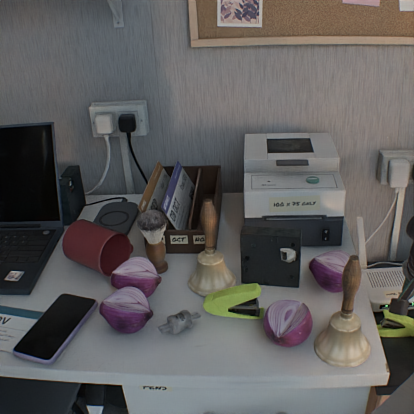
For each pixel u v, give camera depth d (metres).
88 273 0.911
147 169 1.190
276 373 0.678
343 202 0.892
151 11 1.016
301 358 0.699
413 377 0.680
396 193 1.111
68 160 1.193
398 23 0.977
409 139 1.106
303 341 0.700
